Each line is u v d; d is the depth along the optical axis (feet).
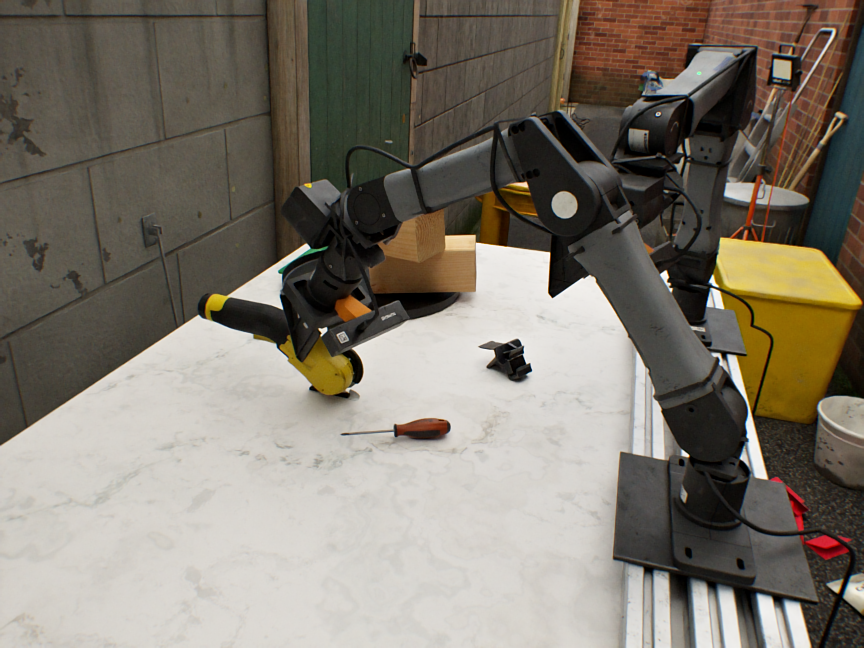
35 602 2.165
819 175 13.515
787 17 17.587
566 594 2.310
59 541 2.407
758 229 11.712
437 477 2.844
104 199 4.075
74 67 3.708
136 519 2.526
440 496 2.735
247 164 5.627
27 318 3.645
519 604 2.261
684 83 2.923
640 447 2.883
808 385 8.678
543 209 2.259
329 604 2.219
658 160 2.751
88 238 3.995
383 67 7.736
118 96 4.066
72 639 2.050
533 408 3.376
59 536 2.428
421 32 9.802
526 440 3.122
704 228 3.644
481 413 3.309
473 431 3.166
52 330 3.831
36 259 3.646
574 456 3.030
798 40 15.588
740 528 2.376
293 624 2.141
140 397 3.278
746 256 9.577
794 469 7.992
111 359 4.349
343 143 6.914
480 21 13.542
